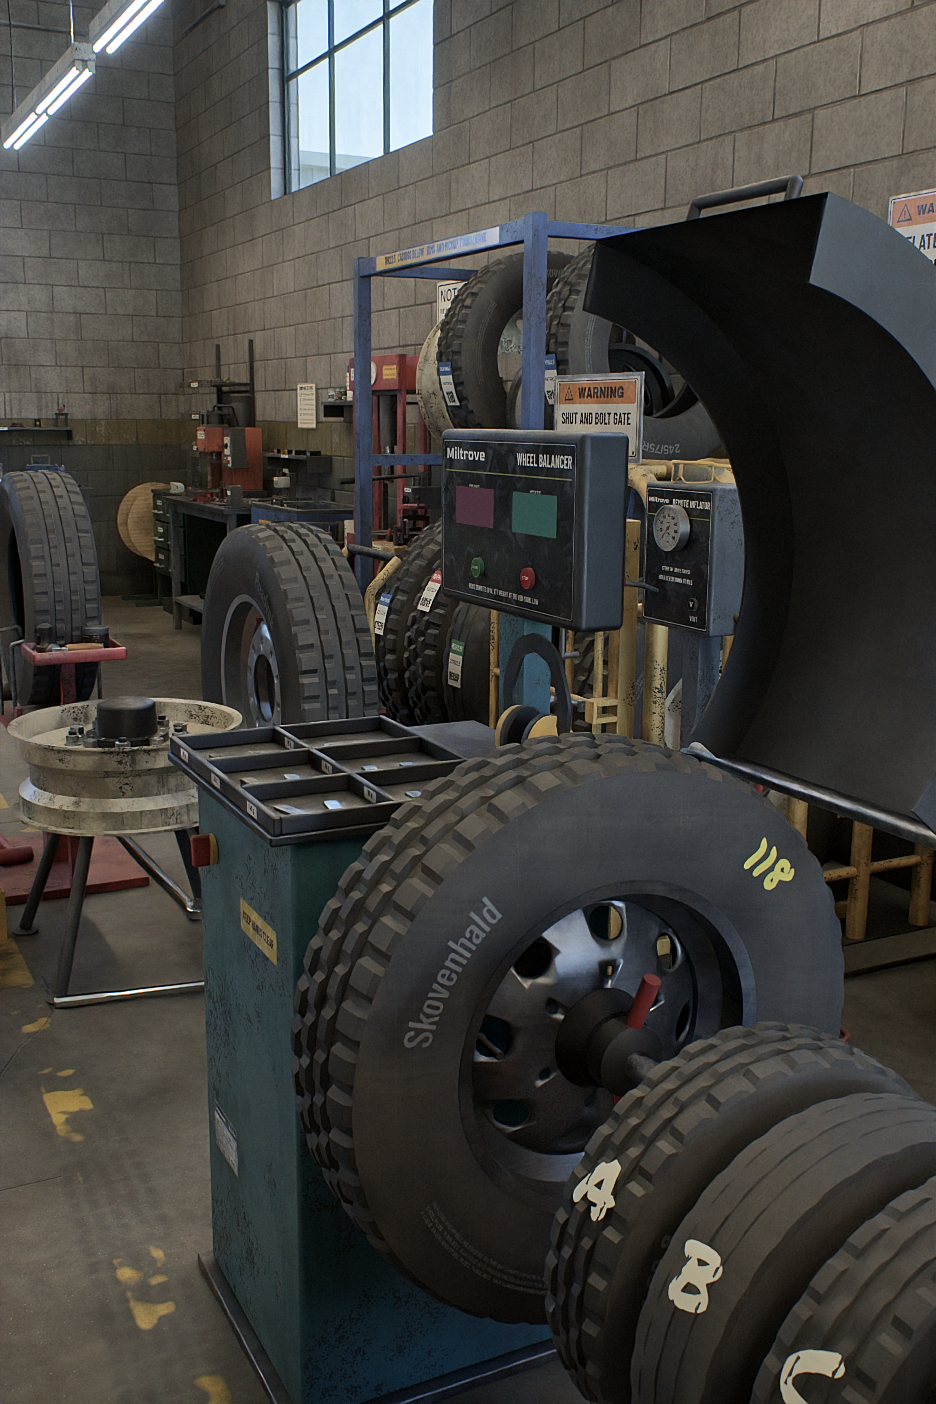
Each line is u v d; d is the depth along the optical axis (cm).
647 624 333.7
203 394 1050.0
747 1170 107.4
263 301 908.9
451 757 207.1
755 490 191.0
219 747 218.9
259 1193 204.7
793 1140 108.0
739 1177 107.2
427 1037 151.2
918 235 396.4
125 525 1059.3
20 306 1027.8
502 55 601.6
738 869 167.5
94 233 1042.2
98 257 1046.3
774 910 171.4
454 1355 204.9
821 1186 103.1
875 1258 95.1
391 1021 149.1
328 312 808.0
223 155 957.8
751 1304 100.6
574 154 556.7
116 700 357.9
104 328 1058.0
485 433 211.0
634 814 158.3
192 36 997.4
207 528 940.2
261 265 905.9
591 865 157.6
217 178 973.6
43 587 386.8
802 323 169.0
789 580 196.7
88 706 383.8
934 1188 99.5
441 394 491.7
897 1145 105.9
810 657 192.6
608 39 528.2
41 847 450.9
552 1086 168.1
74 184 1029.0
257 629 440.4
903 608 177.9
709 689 305.5
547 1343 212.6
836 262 137.4
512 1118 201.6
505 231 393.0
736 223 151.1
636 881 163.4
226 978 210.9
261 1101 199.7
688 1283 104.3
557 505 193.1
